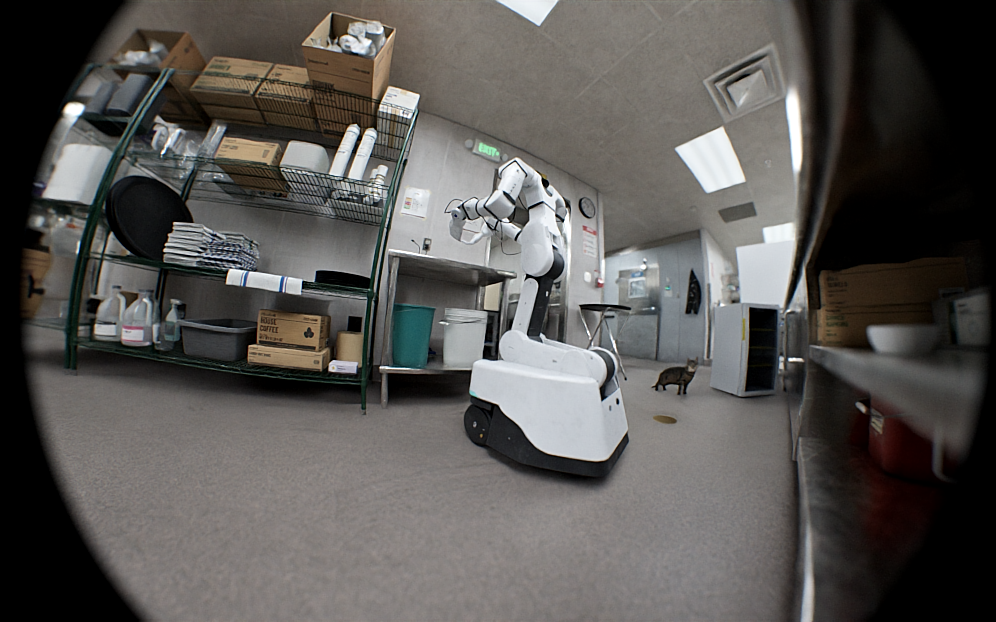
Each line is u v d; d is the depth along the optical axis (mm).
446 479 630
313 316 983
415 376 1733
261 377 1059
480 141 2082
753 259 2238
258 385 938
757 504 367
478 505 526
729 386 1546
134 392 348
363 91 965
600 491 593
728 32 668
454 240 1965
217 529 186
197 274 886
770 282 2033
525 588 275
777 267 1957
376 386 1466
